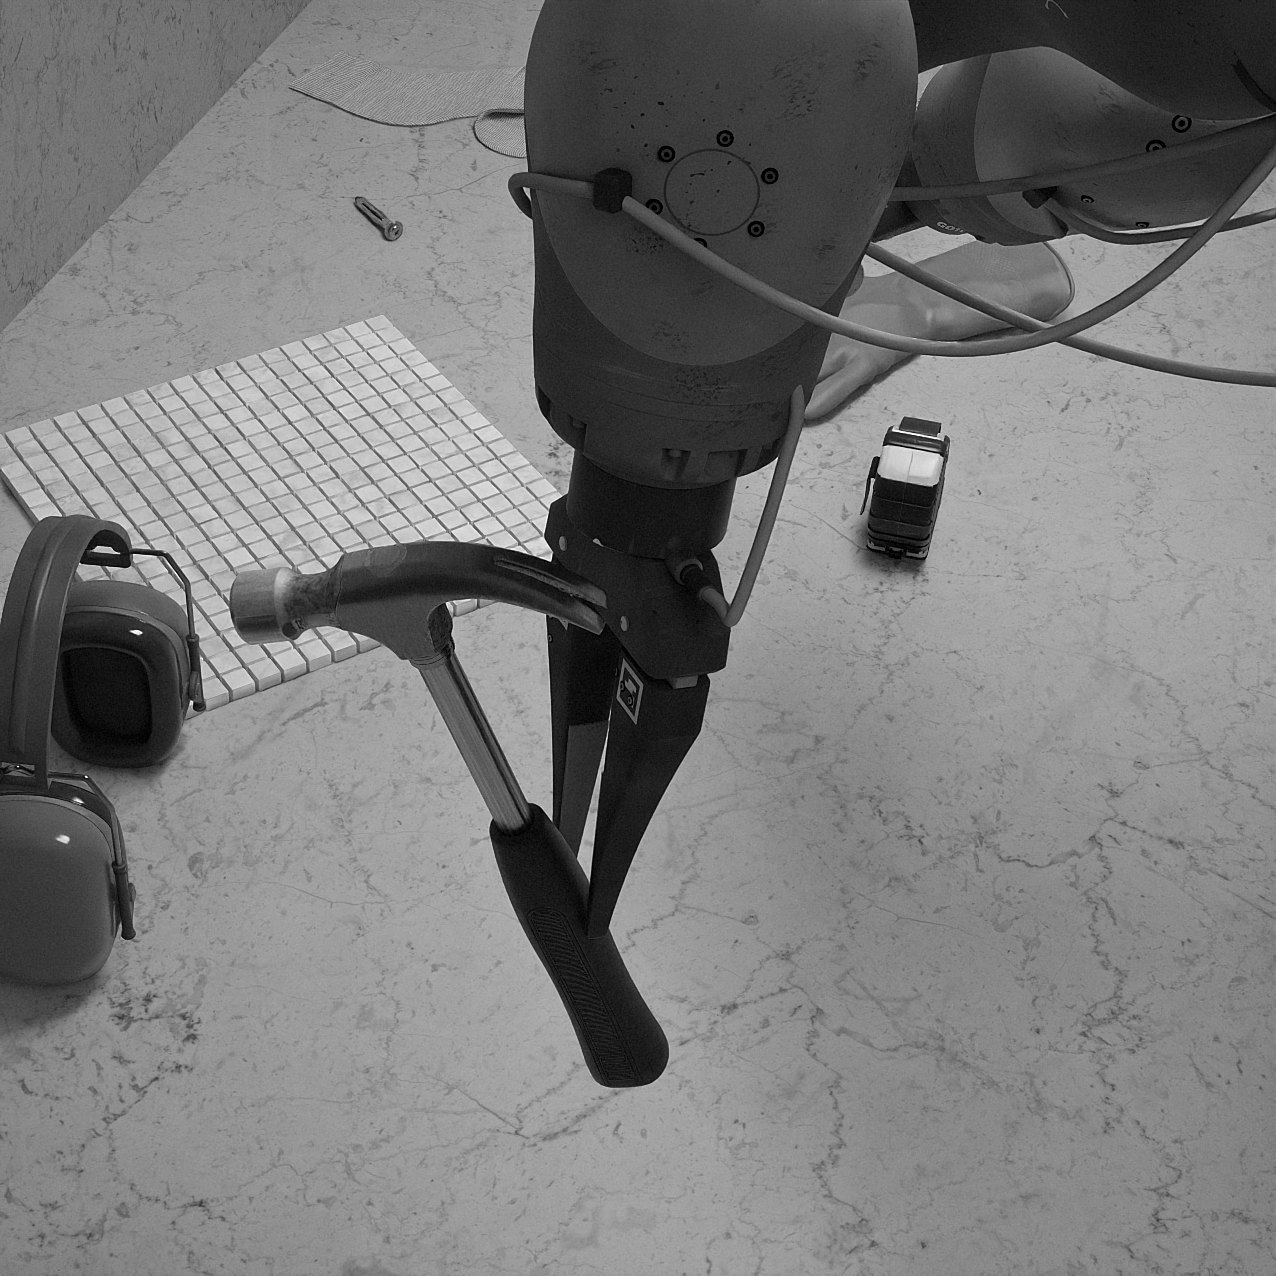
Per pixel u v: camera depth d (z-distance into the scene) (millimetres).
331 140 1975
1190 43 758
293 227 1876
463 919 1359
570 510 908
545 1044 1296
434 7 2152
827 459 1689
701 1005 1321
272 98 2020
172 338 1759
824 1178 1240
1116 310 799
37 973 1273
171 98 1929
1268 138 1043
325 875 1378
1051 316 1809
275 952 1334
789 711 1498
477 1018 1307
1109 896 1395
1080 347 881
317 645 1507
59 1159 1226
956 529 1639
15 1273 1176
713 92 764
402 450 1661
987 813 1440
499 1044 1295
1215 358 1804
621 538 892
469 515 1609
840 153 780
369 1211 1212
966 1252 1211
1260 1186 1249
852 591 1585
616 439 852
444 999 1316
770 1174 1241
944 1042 1310
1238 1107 1287
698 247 784
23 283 1769
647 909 1371
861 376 1731
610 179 778
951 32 880
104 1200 1209
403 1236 1202
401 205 1907
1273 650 1562
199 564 1559
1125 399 1760
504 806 956
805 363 851
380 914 1359
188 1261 1186
